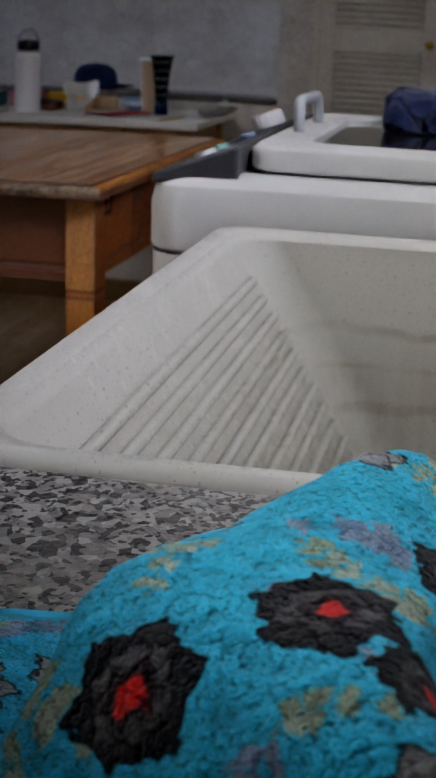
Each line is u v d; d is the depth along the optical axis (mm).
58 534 431
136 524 444
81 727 217
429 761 184
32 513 447
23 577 395
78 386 645
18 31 5362
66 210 2100
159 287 837
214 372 851
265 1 5204
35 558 410
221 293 951
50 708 224
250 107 4223
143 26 5292
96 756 211
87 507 457
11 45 5381
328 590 233
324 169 1155
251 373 918
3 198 2124
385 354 1097
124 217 2269
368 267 1079
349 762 186
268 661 209
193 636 219
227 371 865
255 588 232
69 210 2100
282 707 197
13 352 3701
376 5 4078
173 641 219
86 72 4276
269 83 5290
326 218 1131
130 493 473
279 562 244
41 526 436
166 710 208
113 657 222
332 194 1130
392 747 186
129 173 2234
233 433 828
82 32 5330
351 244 1077
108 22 5305
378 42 4096
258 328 993
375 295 1085
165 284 847
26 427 572
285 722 195
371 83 4136
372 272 1080
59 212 2118
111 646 224
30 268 2138
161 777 202
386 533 270
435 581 261
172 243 1155
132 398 693
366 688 199
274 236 1084
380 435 1114
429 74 4102
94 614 234
